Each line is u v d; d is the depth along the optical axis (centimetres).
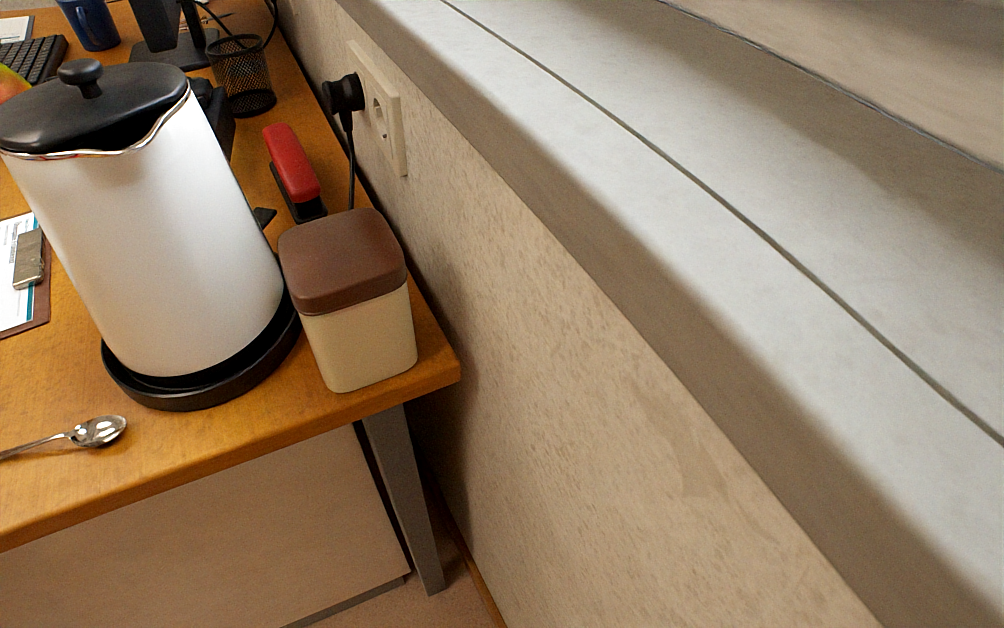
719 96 19.6
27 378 40.2
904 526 8.3
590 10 26.7
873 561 9.1
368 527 72.7
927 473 8.7
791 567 16.3
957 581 7.7
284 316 44.0
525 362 34.5
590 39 23.4
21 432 36.7
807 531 10.6
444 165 36.7
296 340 43.8
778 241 13.4
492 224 32.0
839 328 11.3
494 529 64.9
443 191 38.8
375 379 40.9
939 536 8.0
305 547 68.5
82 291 32.5
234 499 53.7
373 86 45.1
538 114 17.8
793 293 12.0
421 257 52.3
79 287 32.3
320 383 41.2
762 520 17.1
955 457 8.9
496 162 19.8
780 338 11.0
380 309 36.1
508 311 34.4
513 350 35.9
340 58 59.4
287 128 58.1
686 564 23.0
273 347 40.7
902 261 13.0
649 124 17.6
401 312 37.6
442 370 42.6
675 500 22.3
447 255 43.4
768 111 18.9
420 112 37.9
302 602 81.6
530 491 43.5
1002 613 7.3
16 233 53.3
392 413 48.5
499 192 29.5
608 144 16.5
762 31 23.5
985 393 10.0
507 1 27.5
